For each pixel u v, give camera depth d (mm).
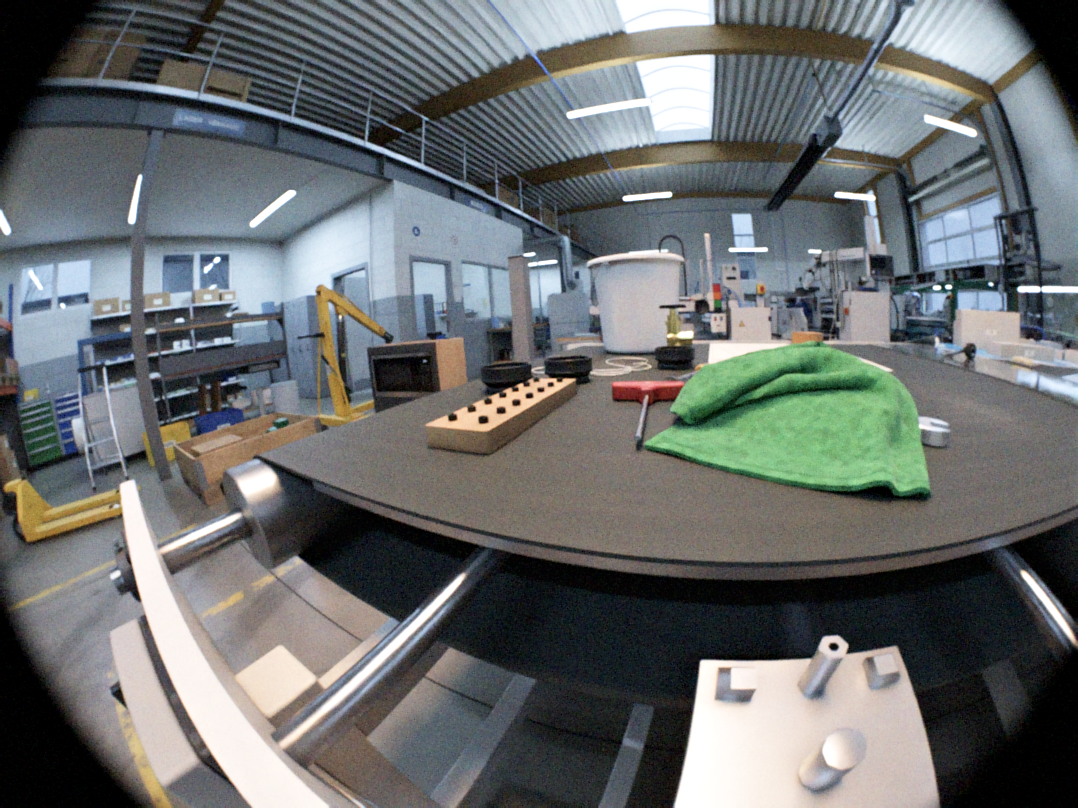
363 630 917
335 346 5506
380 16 3378
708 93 6848
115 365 2767
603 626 254
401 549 360
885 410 196
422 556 351
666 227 15101
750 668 98
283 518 275
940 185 4531
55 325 1566
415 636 148
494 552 229
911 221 6743
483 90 5809
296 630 842
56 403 1493
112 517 1068
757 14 3328
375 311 4990
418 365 2718
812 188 11318
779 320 4368
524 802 386
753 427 270
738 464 230
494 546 213
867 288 2102
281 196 3888
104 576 598
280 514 273
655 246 15476
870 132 5708
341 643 837
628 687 188
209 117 1818
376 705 216
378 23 3561
